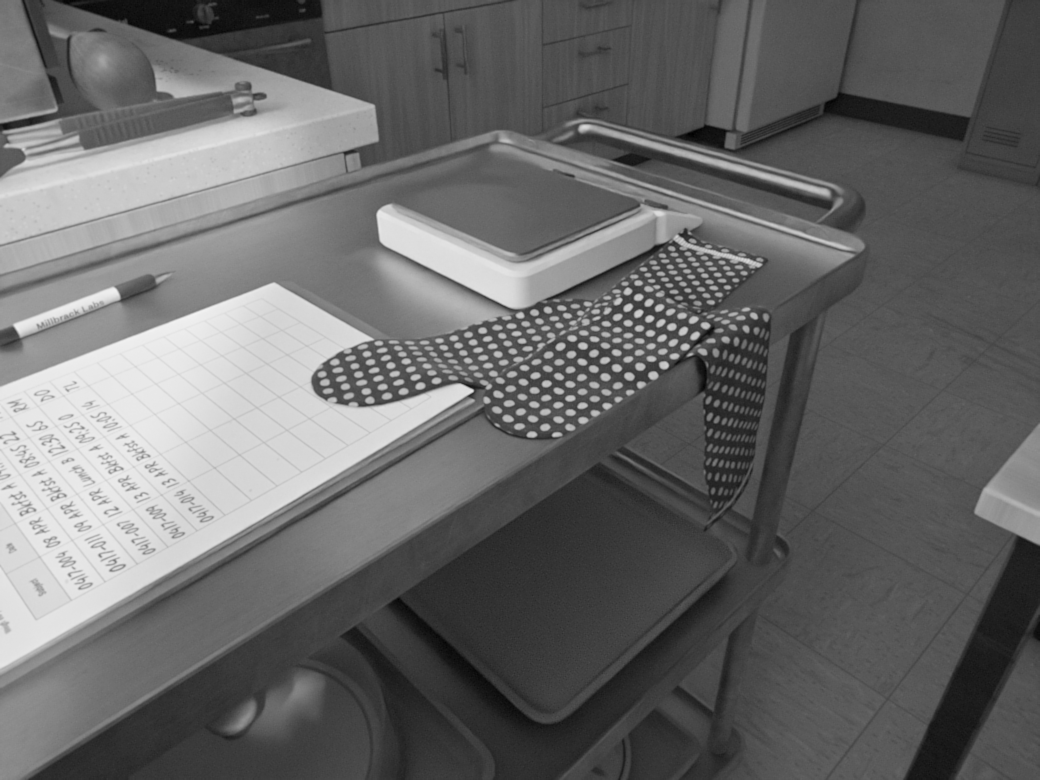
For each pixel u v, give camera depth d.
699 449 1.797
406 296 0.587
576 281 0.586
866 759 1.192
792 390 0.683
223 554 0.373
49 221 0.645
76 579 0.358
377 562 0.355
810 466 1.743
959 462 1.747
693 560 0.803
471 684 0.694
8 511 0.395
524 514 0.861
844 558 1.522
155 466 0.422
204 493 0.404
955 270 2.506
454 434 0.451
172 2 1.791
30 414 0.462
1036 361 2.073
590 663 0.705
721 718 0.949
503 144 0.869
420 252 0.614
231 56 1.872
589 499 0.879
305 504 0.400
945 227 2.777
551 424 0.453
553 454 0.418
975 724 0.701
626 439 0.466
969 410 1.903
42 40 0.709
